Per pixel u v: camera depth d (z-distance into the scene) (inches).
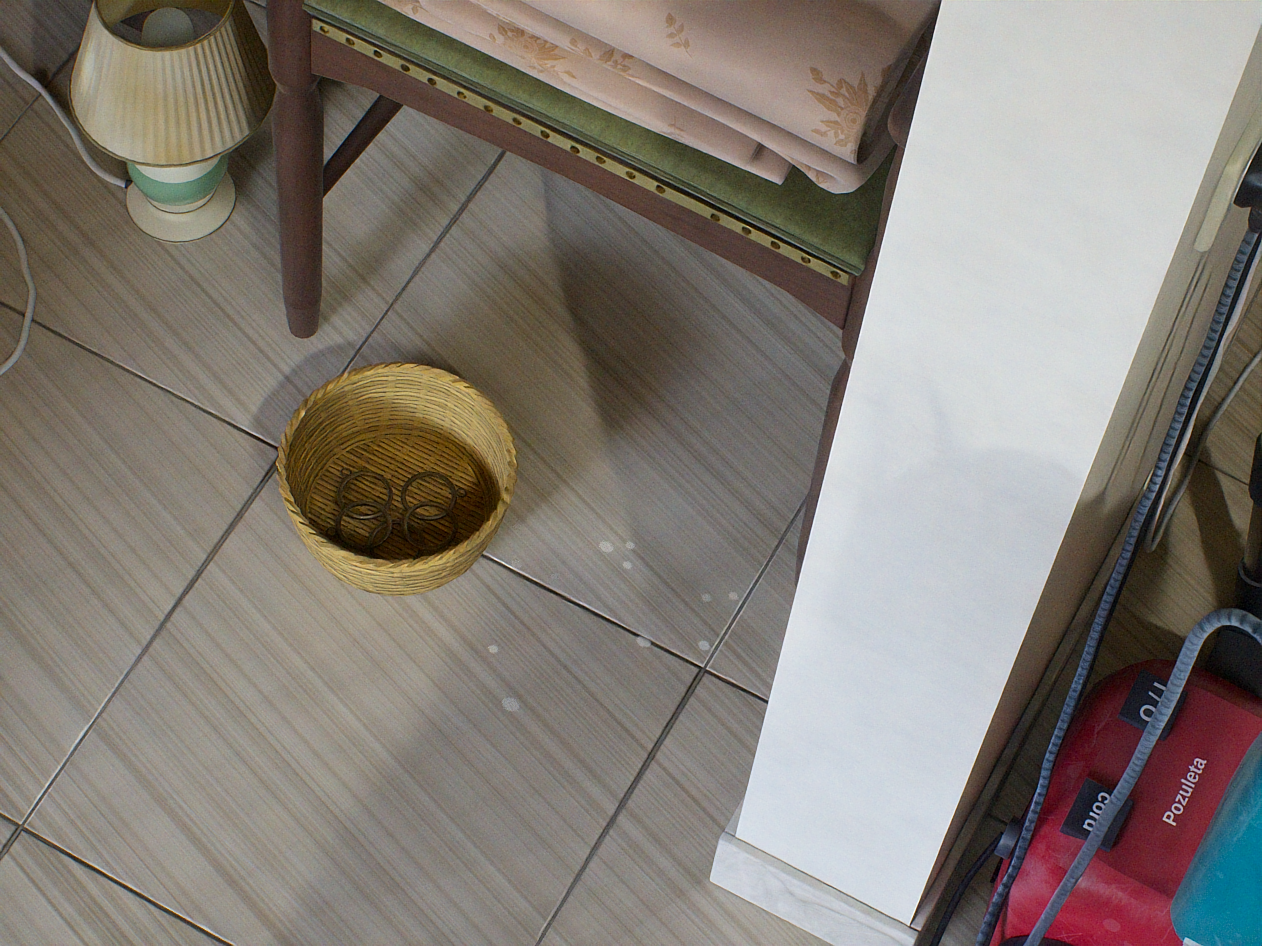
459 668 94.73
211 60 93.11
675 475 99.31
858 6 79.52
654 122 82.63
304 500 96.65
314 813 91.58
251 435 98.28
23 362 98.59
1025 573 70.57
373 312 101.22
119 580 94.85
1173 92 55.22
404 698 93.96
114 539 95.59
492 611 95.91
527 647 95.40
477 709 94.07
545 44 83.28
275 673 93.86
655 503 98.67
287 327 100.51
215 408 98.56
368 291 101.63
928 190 61.05
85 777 91.23
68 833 90.20
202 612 94.65
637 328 102.13
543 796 92.81
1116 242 59.46
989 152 59.17
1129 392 66.53
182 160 95.30
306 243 95.29
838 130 78.53
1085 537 78.23
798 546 95.67
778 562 98.12
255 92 95.94
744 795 90.21
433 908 90.46
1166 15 53.69
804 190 82.93
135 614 94.31
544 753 93.57
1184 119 55.65
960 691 76.34
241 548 96.00
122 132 94.52
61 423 97.56
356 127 96.50
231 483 97.17
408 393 97.30
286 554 96.08
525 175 104.90
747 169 82.70
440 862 91.26
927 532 71.22
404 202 103.71
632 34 79.46
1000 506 68.86
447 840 91.66
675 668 95.64
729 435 100.36
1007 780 94.99
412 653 94.80
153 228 101.44
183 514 96.36
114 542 95.53
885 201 79.47
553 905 90.99
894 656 76.55
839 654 77.83
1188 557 100.04
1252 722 87.39
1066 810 85.39
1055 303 61.96
